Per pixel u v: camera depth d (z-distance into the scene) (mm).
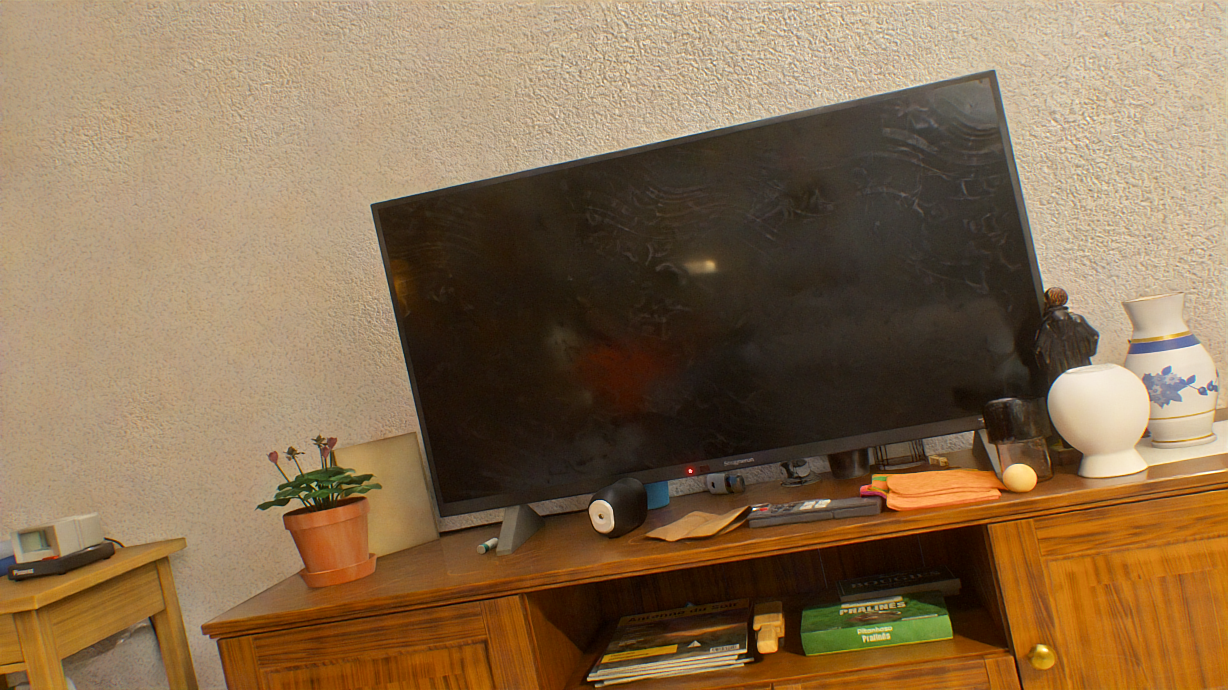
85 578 1801
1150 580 1407
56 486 2196
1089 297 1865
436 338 1812
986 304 1669
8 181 2182
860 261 1697
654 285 1750
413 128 2042
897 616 1571
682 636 1709
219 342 2125
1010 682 1439
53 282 2176
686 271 1741
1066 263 1868
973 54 1877
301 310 2095
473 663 1562
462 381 1808
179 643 2049
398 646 1574
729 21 1940
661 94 1965
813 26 1917
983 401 1677
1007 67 1869
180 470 2150
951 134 1666
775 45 1929
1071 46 1851
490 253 1791
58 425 2189
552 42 1993
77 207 2160
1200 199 1829
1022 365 1665
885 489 1598
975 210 1666
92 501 2184
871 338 1699
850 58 1910
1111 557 1419
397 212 1813
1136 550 1414
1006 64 1869
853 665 1504
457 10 2019
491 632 1551
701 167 1729
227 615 1644
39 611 1722
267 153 2091
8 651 1724
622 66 1974
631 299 1757
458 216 1797
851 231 1697
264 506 1739
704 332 1741
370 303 2072
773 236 1716
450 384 1812
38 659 1714
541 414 1790
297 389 2103
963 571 1865
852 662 1517
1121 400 1424
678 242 1741
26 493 2207
